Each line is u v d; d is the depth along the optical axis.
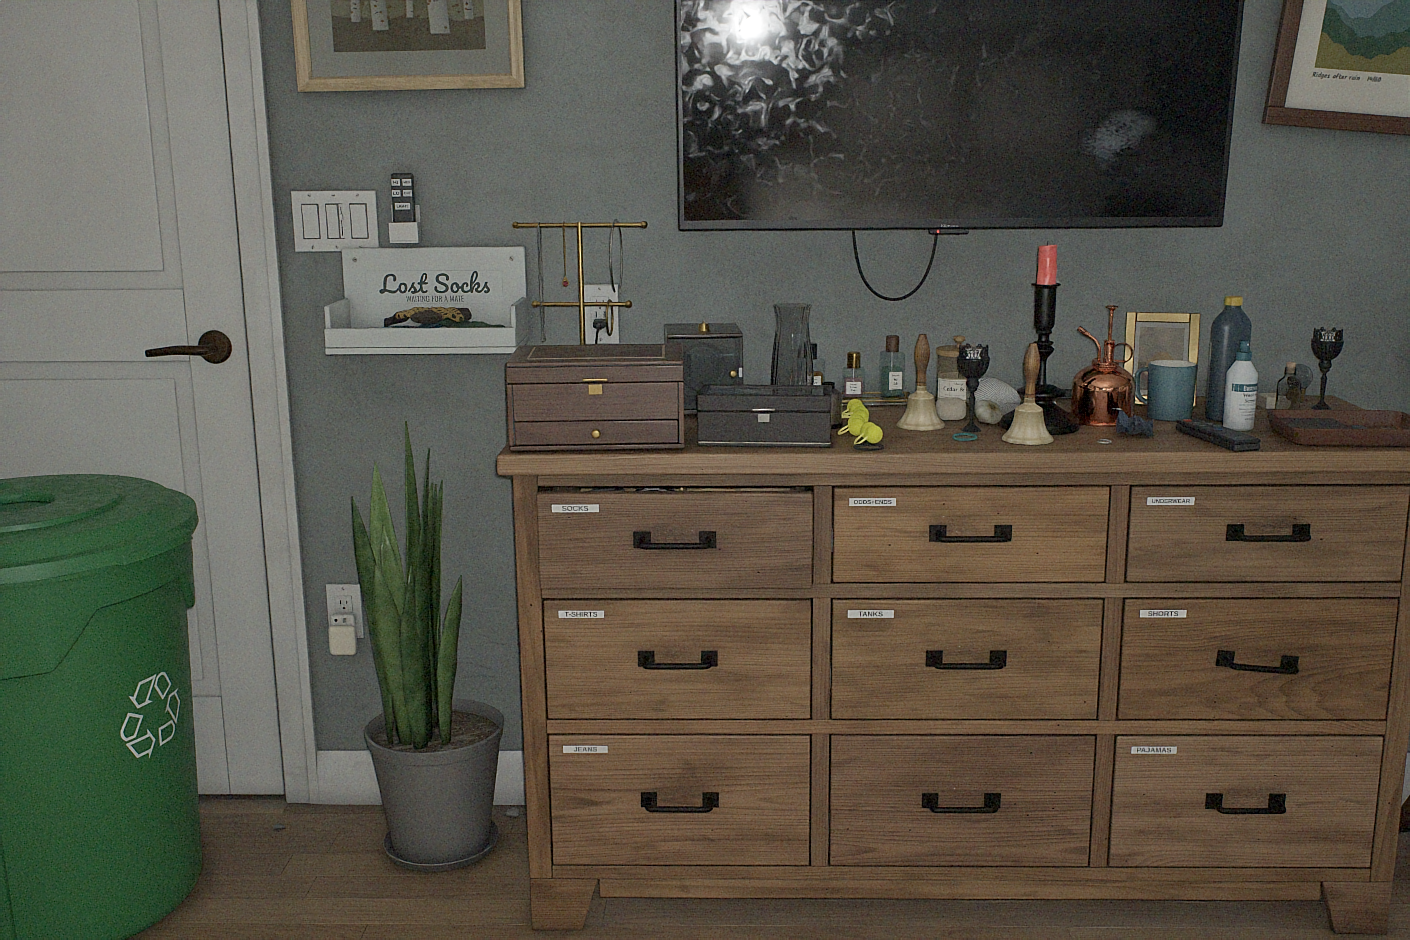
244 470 2.791
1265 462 2.207
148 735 2.404
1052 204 2.470
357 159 2.646
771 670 2.334
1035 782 2.368
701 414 2.268
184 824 2.527
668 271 2.680
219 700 2.903
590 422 2.233
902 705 2.343
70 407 2.772
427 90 2.614
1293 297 2.663
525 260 2.676
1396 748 2.342
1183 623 2.299
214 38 2.604
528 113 2.620
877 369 2.713
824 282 2.677
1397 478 2.239
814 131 2.443
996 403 2.441
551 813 2.405
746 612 2.312
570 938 2.432
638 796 2.391
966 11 2.379
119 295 2.717
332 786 2.922
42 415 2.777
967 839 2.395
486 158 2.640
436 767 2.586
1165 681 2.322
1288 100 2.566
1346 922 2.417
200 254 2.696
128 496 2.485
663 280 2.684
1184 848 2.389
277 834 2.807
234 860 2.707
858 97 2.424
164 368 2.754
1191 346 2.560
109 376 2.760
